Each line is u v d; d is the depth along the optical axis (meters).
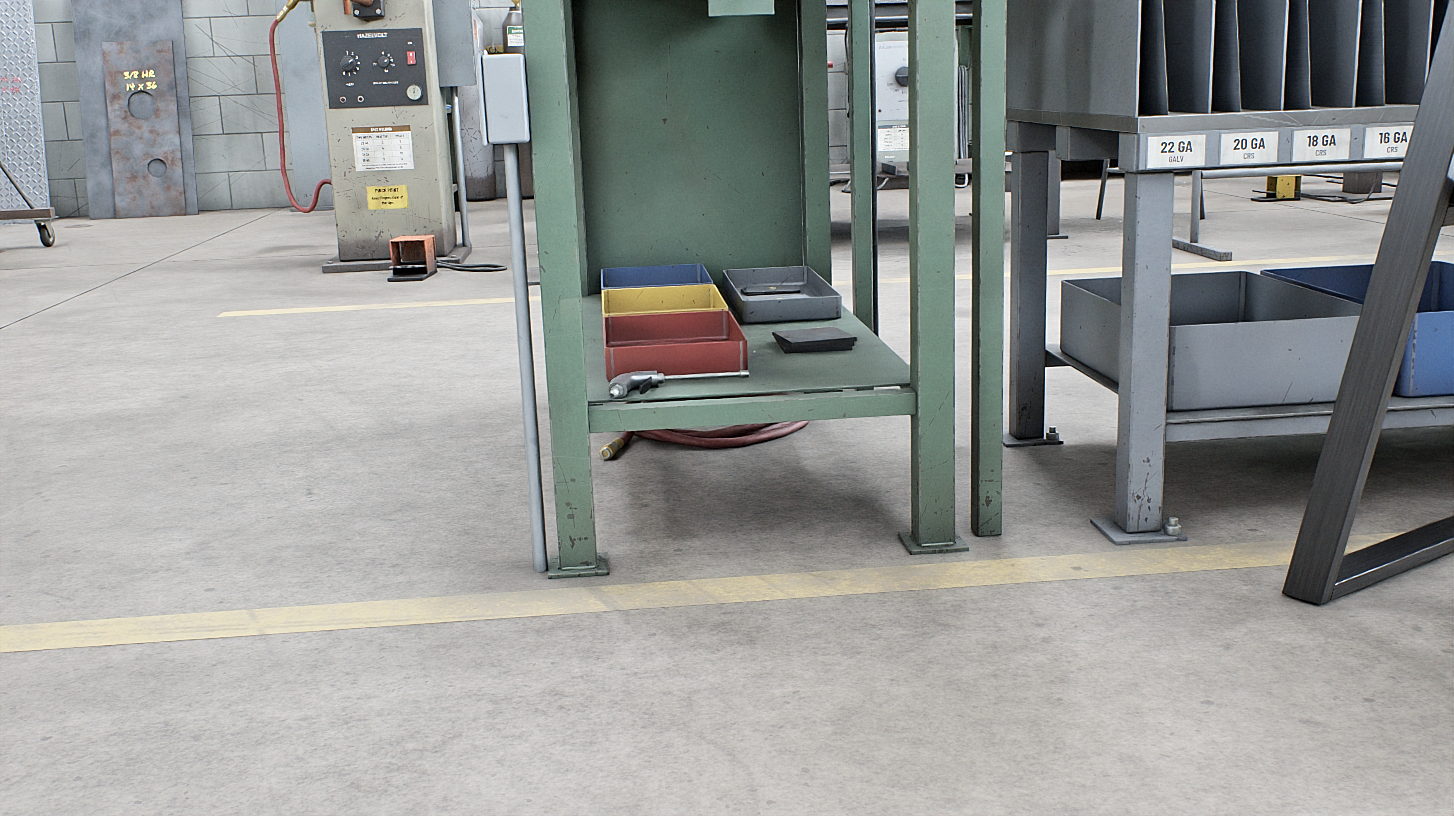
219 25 7.595
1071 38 2.019
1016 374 2.413
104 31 7.459
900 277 4.391
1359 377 1.577
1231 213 5.796
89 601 1.844
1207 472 2.225
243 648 1.669
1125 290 1.885
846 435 2.531
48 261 5.689
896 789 1.287
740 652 1.603
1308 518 1.660
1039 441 2.419
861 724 1.417
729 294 2.643
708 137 2.788
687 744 1.388
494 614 1.744
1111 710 1.426
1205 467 2.252
